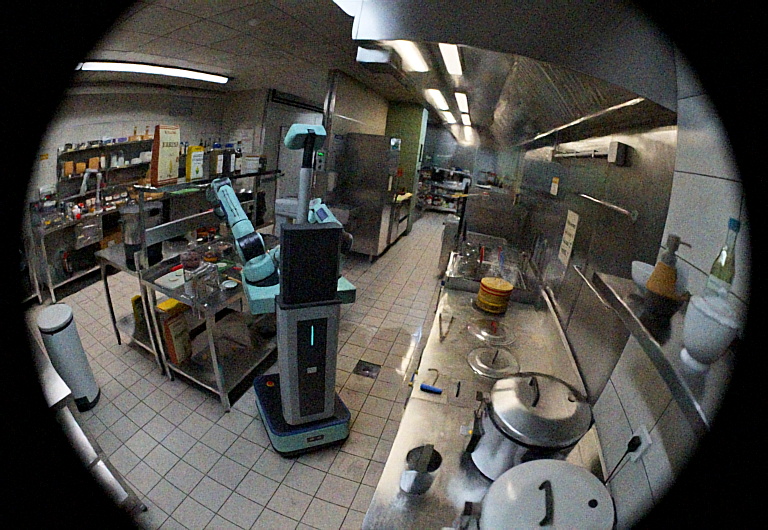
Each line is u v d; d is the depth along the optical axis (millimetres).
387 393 2377
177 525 949
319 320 1461
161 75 3234
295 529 1180
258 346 2368
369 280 4425
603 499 453
